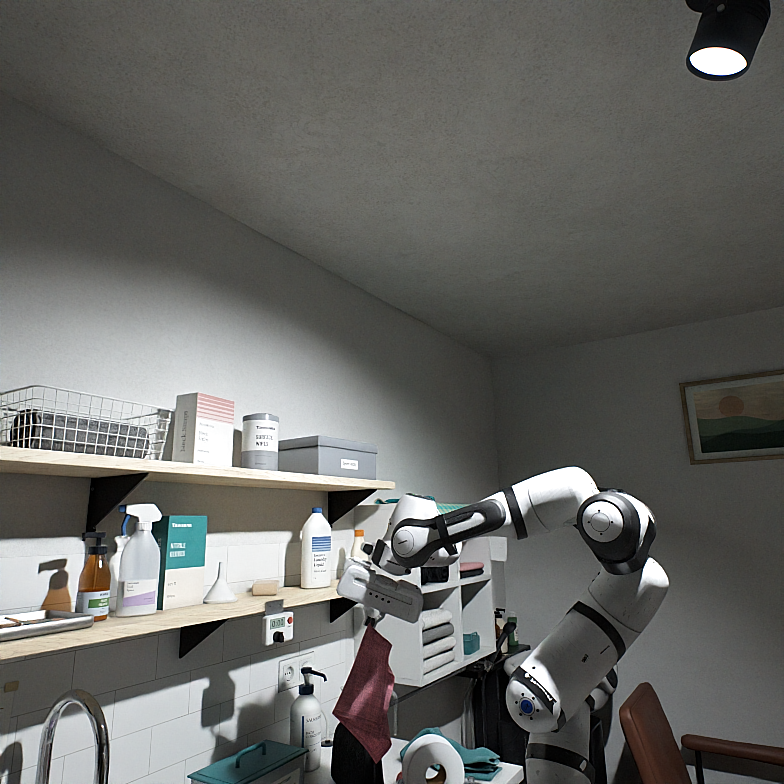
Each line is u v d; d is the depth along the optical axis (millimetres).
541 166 1559
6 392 1075
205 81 1240
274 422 1589
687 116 1377
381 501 2095
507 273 2225
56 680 1170
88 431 1100
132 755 1278
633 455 2867
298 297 1999
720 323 2759
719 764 2446
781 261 2168
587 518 973
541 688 945
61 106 1305
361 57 1184
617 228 1899
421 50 1170
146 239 1511
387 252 2035
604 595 981
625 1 1068
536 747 1014
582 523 982
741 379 2656
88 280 1360
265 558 1689
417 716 2237
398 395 2464
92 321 1353
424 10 1079
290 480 1509
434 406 2723
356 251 2023
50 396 1248
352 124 1382
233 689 1529
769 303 2591
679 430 2772
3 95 1256
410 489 2435
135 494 1381
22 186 1262
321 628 1846
